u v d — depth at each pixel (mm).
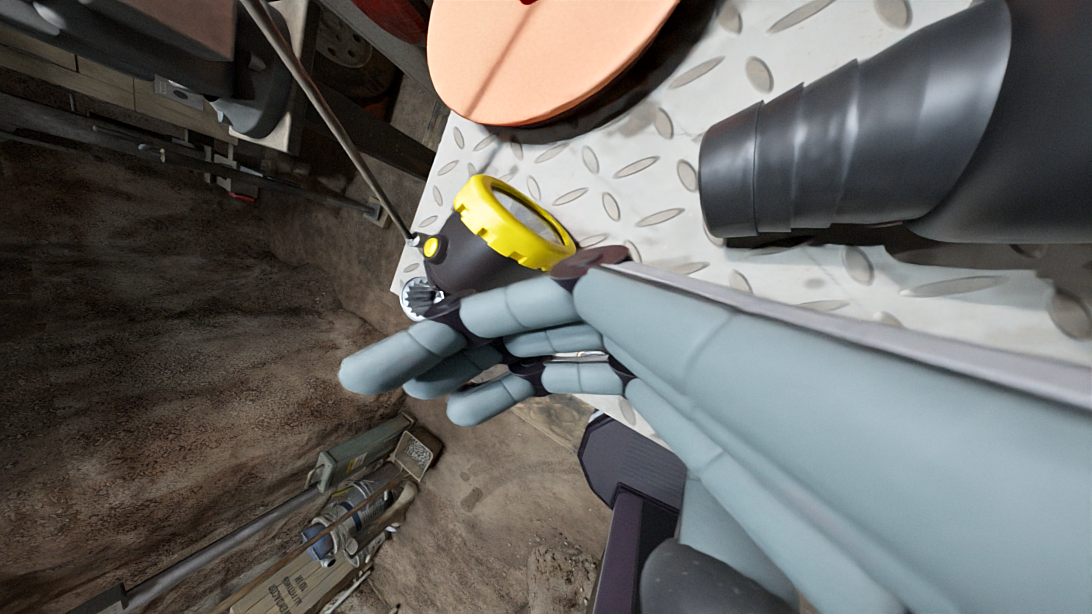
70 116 1054
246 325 1561
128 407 1042
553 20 120
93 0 145
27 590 825
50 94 1578
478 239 107
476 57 141
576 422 1105
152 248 2080
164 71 194
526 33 127
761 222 83
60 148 1058
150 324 1422
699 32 116
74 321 1338
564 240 140
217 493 1084
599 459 800
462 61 145
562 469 1169
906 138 52
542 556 1232
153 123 1831
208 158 1353
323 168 1789
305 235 2008
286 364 1398
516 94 133
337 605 1907
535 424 1204
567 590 1091
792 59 104
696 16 116
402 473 1593
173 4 145
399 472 1762
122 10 145
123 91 926
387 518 1567
